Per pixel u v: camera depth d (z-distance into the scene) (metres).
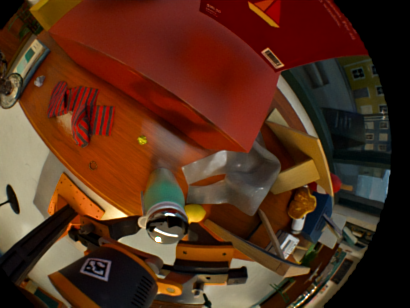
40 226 0.183
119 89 0.320
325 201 0.371
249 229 0.410
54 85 0.282
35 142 0.709
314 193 0.476
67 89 0.294
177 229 0.133
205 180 0.371
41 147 0.727
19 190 0.648
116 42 0.143
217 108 0.170
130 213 0.341
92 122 0.312
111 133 0.327
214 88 0.169
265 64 0.184
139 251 0.072
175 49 0.158
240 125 0.176
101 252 0.056
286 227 0.459
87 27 0.130
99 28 0.135
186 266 0.070
